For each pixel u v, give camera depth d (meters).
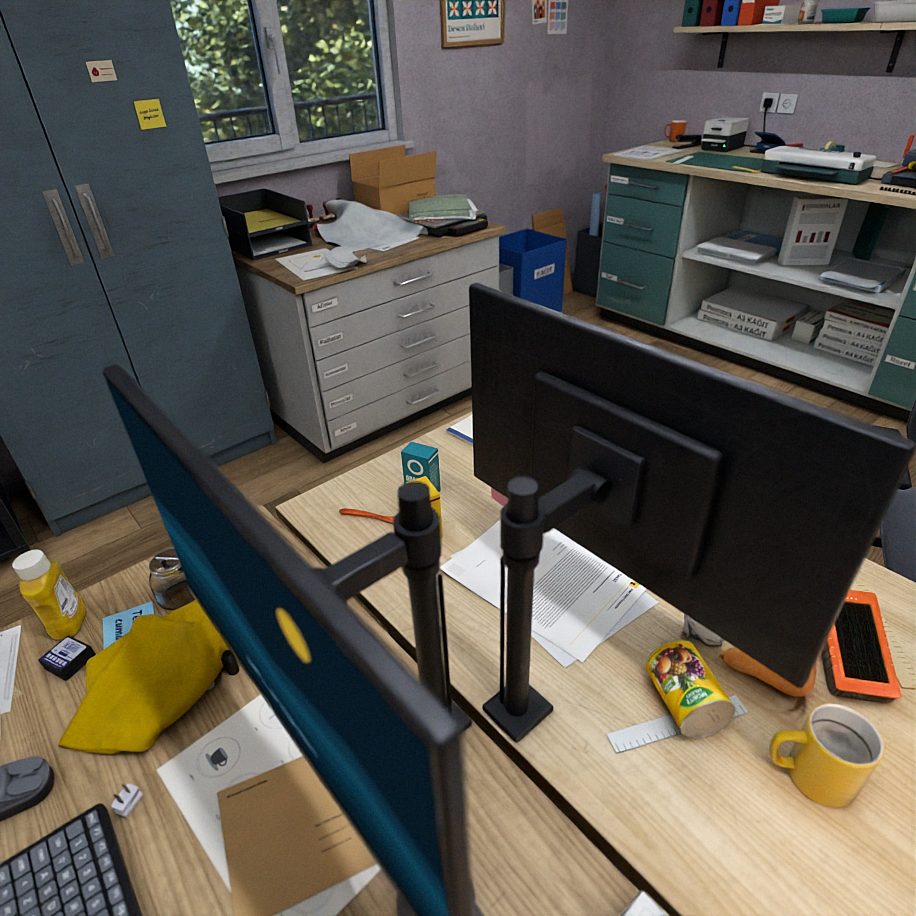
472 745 0.819
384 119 2.968
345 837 0.730
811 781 0.751
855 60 2.792
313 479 2.545
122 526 2.349
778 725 0.847
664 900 0.690
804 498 0.591
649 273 3.319
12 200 1.802
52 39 1.712
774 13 2.787
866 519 0.554
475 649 0.966
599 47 3.555
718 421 0.629
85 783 0.797
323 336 2.302
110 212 1.972
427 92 2.974
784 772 0.795
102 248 1.999
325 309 2.259
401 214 2.677
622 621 0.998
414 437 2.770
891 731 0.834
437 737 0.296
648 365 0.667
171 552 1.024
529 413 0.851
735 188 3.246
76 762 0.820
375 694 0.334
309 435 2.626
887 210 2.756
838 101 2.900
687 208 3.035
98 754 0.828
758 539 0.649
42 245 1.893
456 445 1.424
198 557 0.638
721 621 0.736
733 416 0.614
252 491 2.495
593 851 0.711
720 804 0.766
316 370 2.396
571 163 3.798
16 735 0.855
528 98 3.379
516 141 3.450
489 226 2.649
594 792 0.783
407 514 0.613
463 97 3.114
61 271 1.953
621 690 0.899
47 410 2.093
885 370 2.638
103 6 1.753
